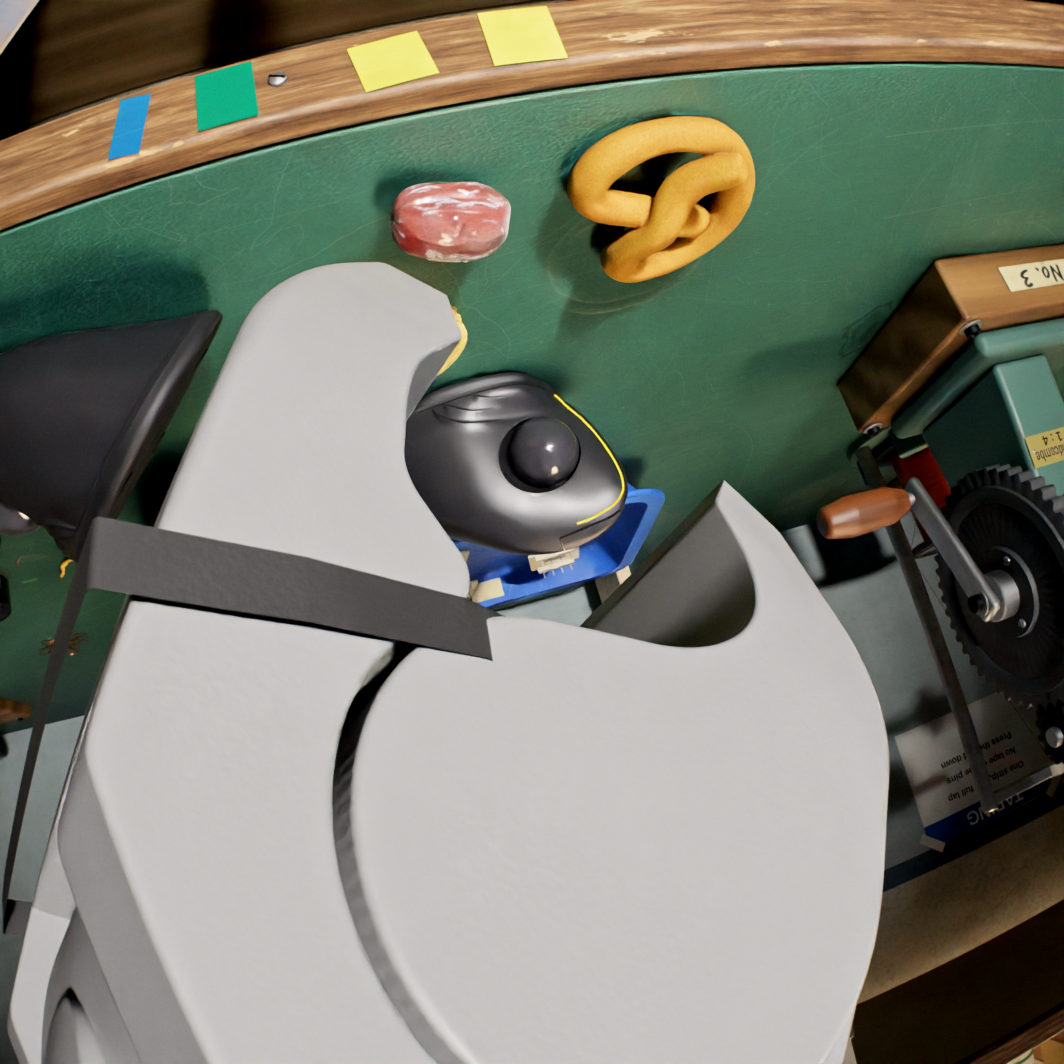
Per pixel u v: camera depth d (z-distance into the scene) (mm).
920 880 857
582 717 62
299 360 72
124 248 235
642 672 70
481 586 743
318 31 796
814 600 114
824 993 55
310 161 228
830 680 91
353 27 806
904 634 945
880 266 389
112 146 202
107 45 710
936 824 876
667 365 439
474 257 260
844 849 69
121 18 685
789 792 70
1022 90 266
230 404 62
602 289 347
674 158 273
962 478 463
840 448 691
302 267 276
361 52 215
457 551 67
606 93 234
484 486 381
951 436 463
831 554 971
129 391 227
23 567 436
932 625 632
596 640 69
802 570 127
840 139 281
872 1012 754
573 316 363
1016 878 859
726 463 640
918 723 913
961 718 611
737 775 68
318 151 225
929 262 396
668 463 600
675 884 55
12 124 751
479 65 215
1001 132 292
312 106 209
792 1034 50
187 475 55
